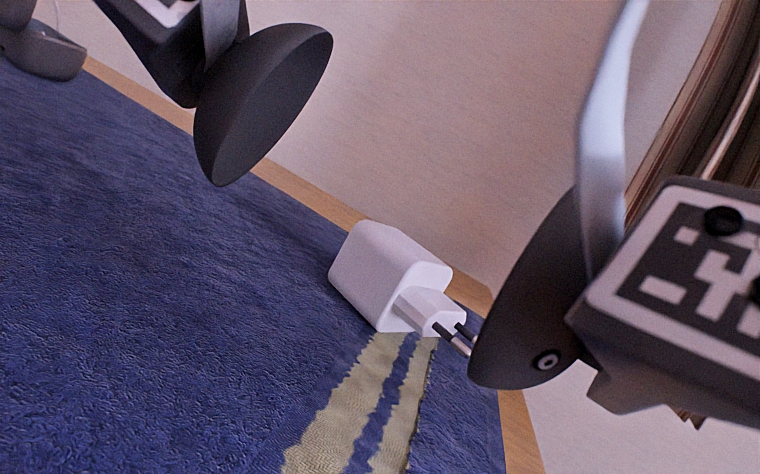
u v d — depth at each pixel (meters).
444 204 0.467
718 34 0.246
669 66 0.394
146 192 0.190
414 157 0.469
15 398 0.068
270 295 0.160
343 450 0.102
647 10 0.393
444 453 0.122
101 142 0.220
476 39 0.439
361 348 0.158
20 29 0.242
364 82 0.473
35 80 0.263
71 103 0.258
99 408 0.077
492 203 0.454
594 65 0.413
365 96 0.474
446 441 0.128
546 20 0.419
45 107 0.224
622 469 0.450
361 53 0.470
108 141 0.228
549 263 0.054
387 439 0.115
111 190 0.172
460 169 0.458
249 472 0.082
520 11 0.424
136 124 0.294
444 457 0.120
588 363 0.062
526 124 0.437
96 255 0.124
